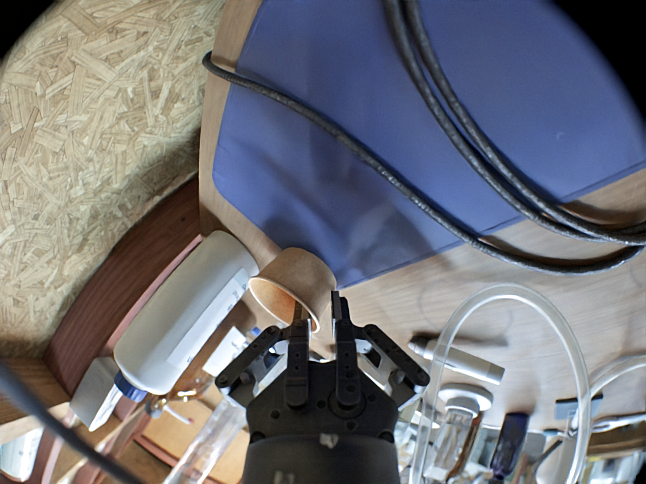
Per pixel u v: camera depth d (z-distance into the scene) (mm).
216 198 199
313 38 51
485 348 142
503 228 73
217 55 72
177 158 236
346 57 55
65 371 165
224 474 1604
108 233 207
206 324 221
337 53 55
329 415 98
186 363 213
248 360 128
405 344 215
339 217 134
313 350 440
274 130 104
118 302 229
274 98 81
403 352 125
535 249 67
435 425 334
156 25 52
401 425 1623
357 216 125
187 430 1611
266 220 179
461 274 112
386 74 54
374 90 63
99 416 171
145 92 110
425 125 64
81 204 135
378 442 69
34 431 72
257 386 125
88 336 197
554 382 102
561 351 83
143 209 249
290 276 164
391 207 107
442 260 115
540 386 119
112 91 79
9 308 75
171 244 279
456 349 155
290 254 180
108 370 200
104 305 218
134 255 252
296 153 111
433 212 89
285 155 116
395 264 137
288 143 108
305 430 92
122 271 240
